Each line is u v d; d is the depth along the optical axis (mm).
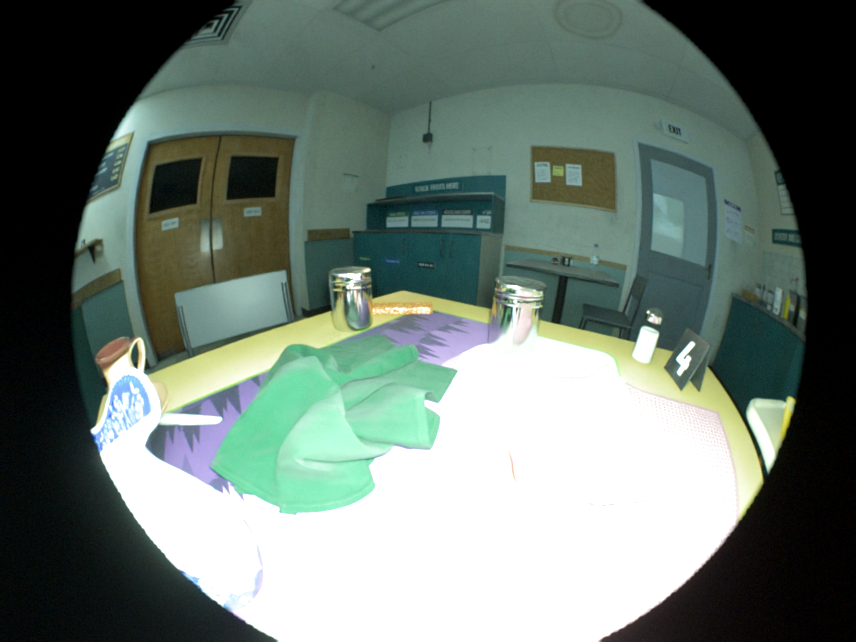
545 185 1795
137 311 680
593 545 55
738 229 643
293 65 935
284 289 621
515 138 1801
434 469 130
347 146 2130
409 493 110
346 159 2188
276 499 82
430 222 2560
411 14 617
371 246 2424
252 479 84
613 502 73
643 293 1105
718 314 1009
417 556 68
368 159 2444
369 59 1172
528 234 2036
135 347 649
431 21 713
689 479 62
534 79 1369
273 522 66
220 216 1395
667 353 275
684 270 1222
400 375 228
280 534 60
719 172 613
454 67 1379
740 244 666
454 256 1908
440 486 117
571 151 1548
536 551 65
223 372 193
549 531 76
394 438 134
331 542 68
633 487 71
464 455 142
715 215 834
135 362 631
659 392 184
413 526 88
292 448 93
